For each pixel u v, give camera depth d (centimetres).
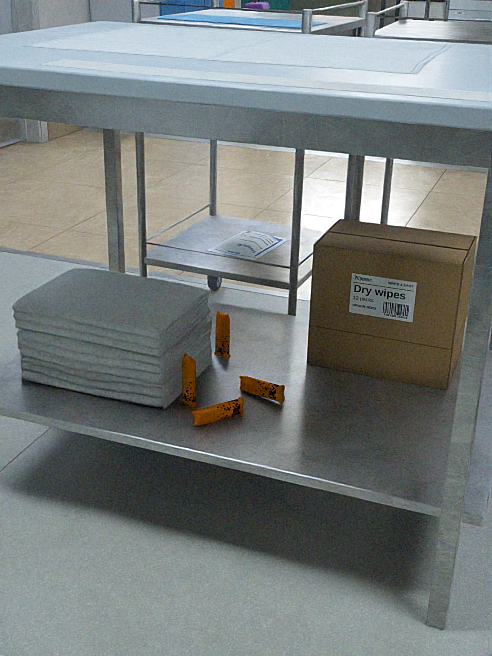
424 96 115.4
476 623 147.3
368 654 140.3
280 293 281.6
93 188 393.3
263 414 165.7
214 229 257.4
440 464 151.4
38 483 181.4
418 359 175.8
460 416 129.7
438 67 142.9
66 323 165.7
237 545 164.4
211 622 145.9
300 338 197.9
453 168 444.0
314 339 182.5
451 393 175.4
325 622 146.5
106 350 164.4
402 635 144.3
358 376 181.2
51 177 409.0
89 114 133.7
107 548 162.7
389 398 172.8
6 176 408.4
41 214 354.8
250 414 165.6
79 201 373.6
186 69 134.0
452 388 177.4
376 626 146.0
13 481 181.8
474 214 370.0
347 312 177.5
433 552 164.0
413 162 455.1
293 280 217.7
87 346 165.9
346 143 121.1
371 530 169.6
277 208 371.5
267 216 360.4
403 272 170.0
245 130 125.6
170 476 184.8
